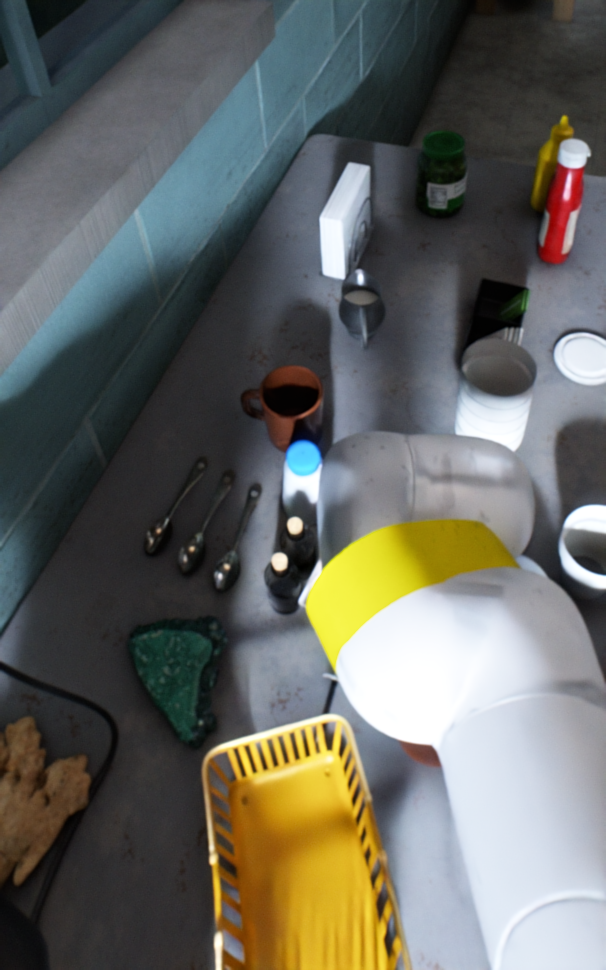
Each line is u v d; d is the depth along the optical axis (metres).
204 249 1.214
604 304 1.122
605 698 0.308
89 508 0.943
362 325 1.031
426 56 2.741
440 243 1.259
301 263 1.253
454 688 0.310
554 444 0.950
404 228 1.297
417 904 0.633
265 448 0.988
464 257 1.228
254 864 0.650
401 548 0.354
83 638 0.814
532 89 2.950
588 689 0.304
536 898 0.256
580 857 0.257
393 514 0.378
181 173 1.091
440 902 0.633
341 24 1.694
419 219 1.311
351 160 1.464
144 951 0.634
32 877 0.668
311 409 0.923
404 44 2.348
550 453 0.941
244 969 0.612
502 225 1.279
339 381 1.060
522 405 0.818
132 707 0.753
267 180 1.429
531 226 1.271
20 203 0.856
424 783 0.680
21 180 0.891
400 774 0.686
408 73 2.487
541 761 0.276
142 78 1.058
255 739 0.655
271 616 0.819
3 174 0.904
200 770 0.703
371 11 1.912
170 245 1.099
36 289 0.769
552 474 0.918
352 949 0.620
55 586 0.865
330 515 0.404
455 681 0.311
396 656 0.317
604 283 1.155
